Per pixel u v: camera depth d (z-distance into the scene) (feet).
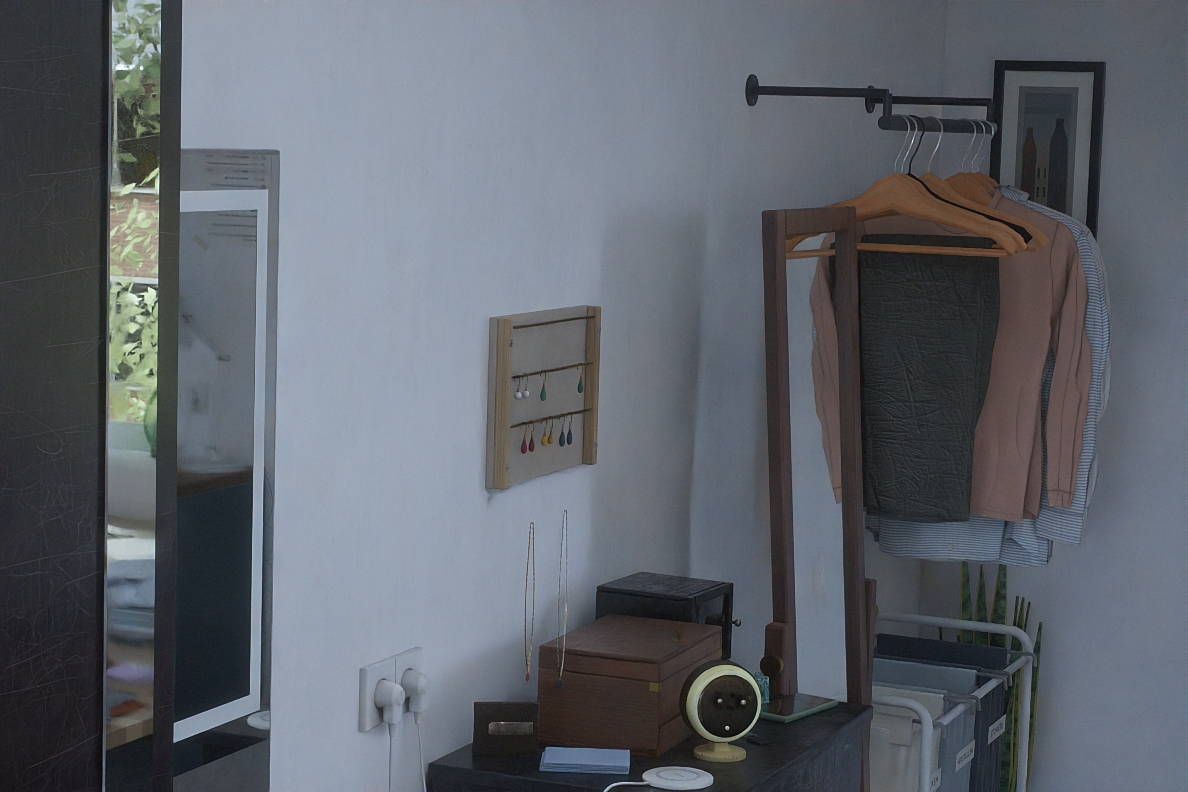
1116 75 17.064
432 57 10.374
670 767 10.640
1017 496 15.165
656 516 13.091
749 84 13.879
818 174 15.163
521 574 11.568
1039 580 17.599
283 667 9.594
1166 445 17.144
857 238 15.463
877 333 14.519
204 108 8.798
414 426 10.463
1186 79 16.871
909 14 16.695
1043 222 14.945
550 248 11.606
